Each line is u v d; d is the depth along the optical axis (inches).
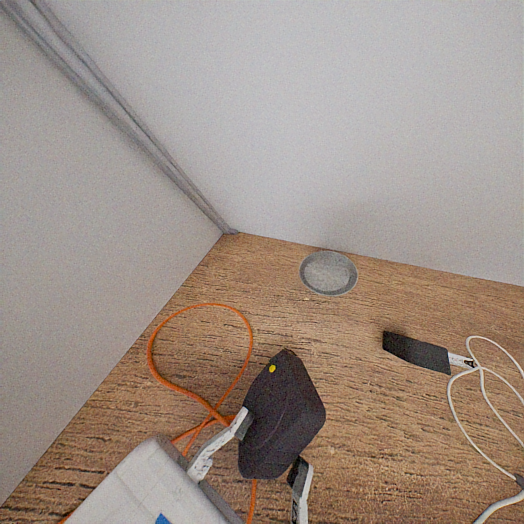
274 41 3.75
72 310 6.67
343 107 4.71
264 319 11.61
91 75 4.84
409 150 5.51
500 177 5.79
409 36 3.33
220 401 8.74
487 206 7.16
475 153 5.20
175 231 10.35
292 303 12.48
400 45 3.46
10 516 6.39
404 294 13.88
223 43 3.94
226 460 7.72
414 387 10.10
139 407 8.46
